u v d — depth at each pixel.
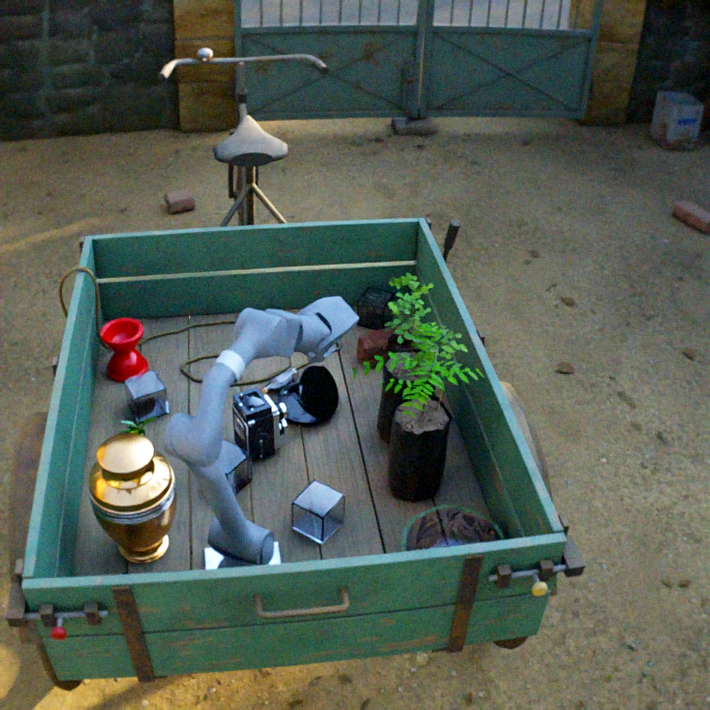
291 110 4.785
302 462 1.875
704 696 2.036
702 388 3.094
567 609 2.276
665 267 3.810
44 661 1.671
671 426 2.911
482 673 2.102
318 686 2.055
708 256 3.924
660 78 5.118
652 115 5.270
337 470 1.860
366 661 2.123
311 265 2.276
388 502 1.790
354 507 1.774
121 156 4.540
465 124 5.064
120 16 4.378
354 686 2.060
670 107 4.847
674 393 3.066
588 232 4.039
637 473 2.714
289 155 4.595
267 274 2.270
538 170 4.592
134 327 2.073
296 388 2.047
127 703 1.975
